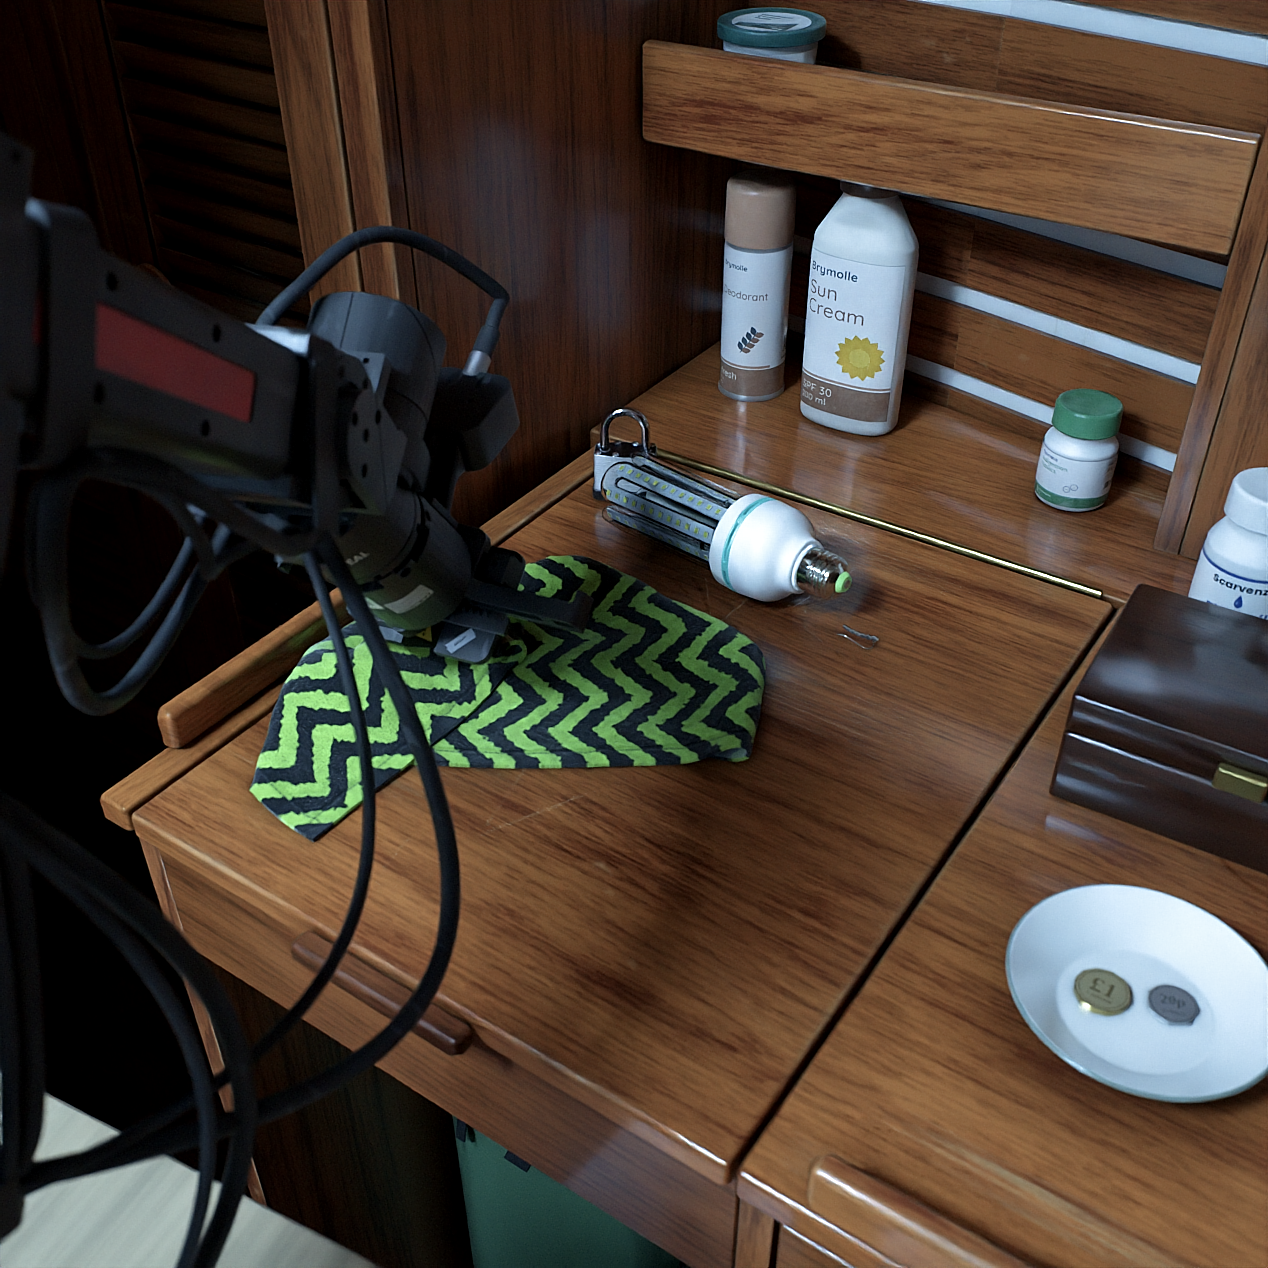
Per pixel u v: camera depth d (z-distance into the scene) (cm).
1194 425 80.1
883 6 90.5
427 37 72.6
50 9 82.2
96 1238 53.1
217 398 43.3
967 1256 46.5
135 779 69.9
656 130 90.6
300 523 58.5
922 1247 47.2
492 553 67.8
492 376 67.5
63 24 82.2
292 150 76.5
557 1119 60.7
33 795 165.2
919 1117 53.7
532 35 79.5
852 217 89.1
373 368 57.1
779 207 93.4
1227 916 61.6
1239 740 61.4
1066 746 65.9
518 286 86.5
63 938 159.8
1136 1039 55.5
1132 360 89.4
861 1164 52.1
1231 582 73.6
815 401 97.8
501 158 80.9
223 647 109.7
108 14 80.0
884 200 88.1
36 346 33.9
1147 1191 51.0
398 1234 109.8
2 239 29.6
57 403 34.7
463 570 65.6
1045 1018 55.3
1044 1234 49.7
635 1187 59.8
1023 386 95.8
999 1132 53.1
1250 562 72.6
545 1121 61.5
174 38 78.6
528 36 79.3
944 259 96.0
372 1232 105.9
